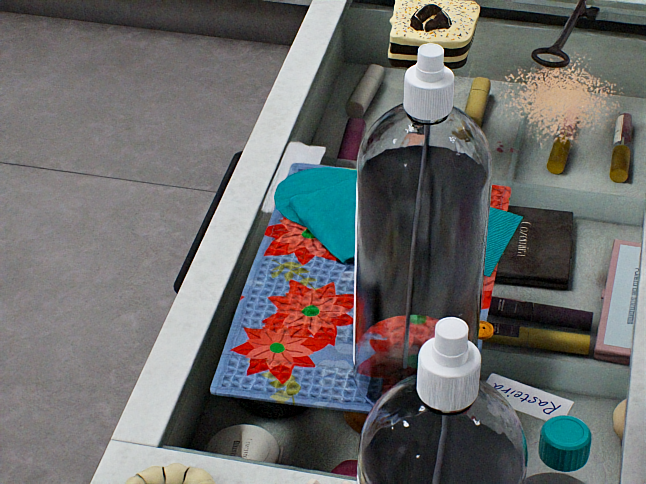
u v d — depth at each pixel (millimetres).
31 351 2216
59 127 2670
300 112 1350
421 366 723
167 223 2455
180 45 2887
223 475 1007
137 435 1035
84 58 2850
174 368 1087
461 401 726
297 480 1003
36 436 2082
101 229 2443
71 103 2730
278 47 2882
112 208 2486
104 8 2928
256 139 1313
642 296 1151
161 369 1086
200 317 1130
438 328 715
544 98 1363
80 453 2057
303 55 1421
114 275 2352
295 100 1361
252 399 1062
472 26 1383
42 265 2371
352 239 1190
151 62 2839
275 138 1314
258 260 1179
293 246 1193
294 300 1142
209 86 2775
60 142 2634
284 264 1175
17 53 2863
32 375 2177
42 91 2761
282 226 1213
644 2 1500
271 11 2849
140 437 1034
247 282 1158
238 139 2642
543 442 795
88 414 2116
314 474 1008
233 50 2874
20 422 2103
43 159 2594
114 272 2358
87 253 2395
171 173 2563
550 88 1376
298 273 1167
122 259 2383
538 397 1064
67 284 2335
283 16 2850
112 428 2094
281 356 1093
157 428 1040
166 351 1101
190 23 2905
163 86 2775
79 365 2193
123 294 2317
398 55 1389
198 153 2609
